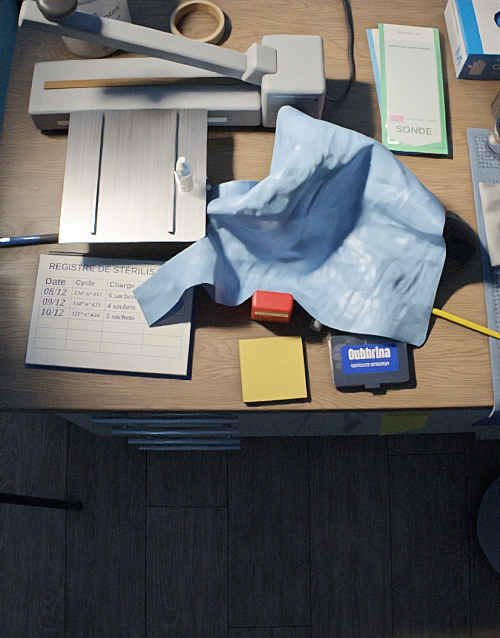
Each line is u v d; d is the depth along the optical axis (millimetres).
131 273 915
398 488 1703
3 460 1700
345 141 837
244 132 982
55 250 933
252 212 836
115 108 925
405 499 1697
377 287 884
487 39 957
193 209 888
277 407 887
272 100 903
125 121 918
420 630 1617
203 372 896
